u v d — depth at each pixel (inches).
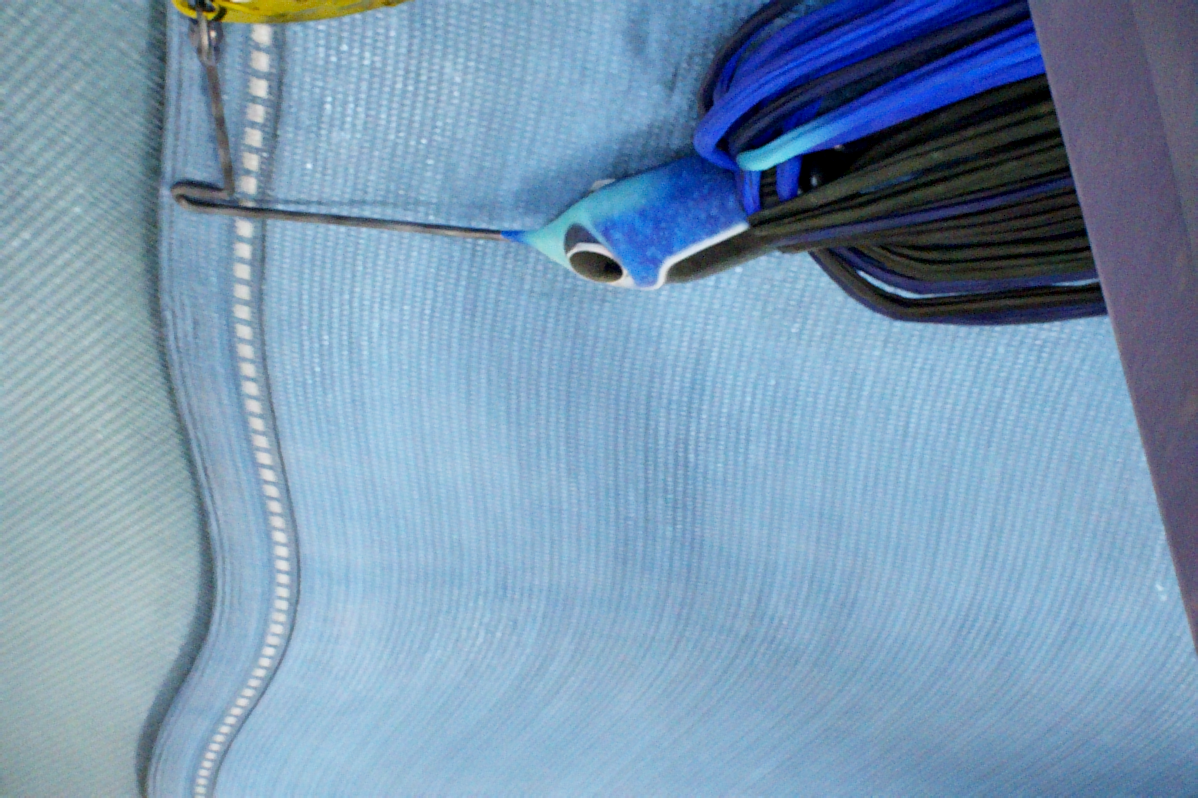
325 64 8.53
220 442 11.00
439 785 13.98
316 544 11.68
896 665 11.75
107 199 9.75
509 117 8.59
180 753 14.30
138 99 9.14
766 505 10.63
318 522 11.48
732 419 10.07
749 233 8.28
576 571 11.42
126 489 11.86
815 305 9.28
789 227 8.12
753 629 11.65
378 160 8.95
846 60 7.80
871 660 11.74
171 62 8.69
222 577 12.18
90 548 12.50
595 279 8.78
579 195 8.91
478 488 10.91
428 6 8.16
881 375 9.62
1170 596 10.70
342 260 9.56
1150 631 11.00
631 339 9.67
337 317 9.92
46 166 9.63
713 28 8.01
